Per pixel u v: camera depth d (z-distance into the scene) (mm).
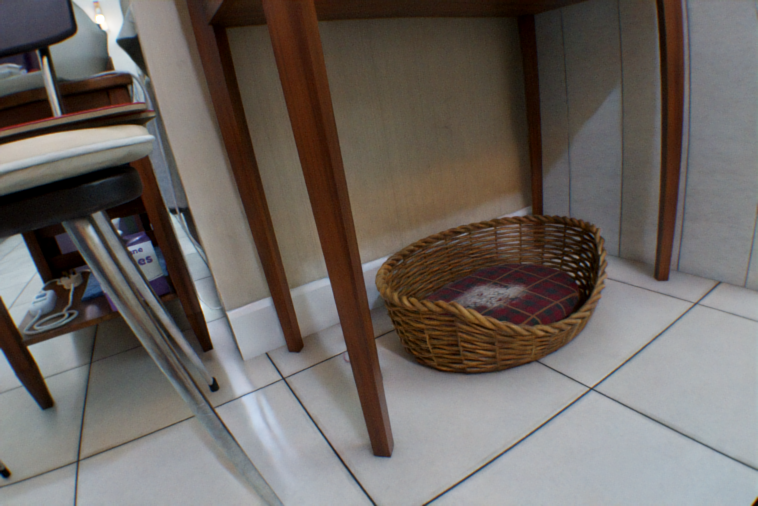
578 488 422
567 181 1028
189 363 815
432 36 847
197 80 651
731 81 637
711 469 395
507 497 430
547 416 536
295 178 775
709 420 463
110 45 3754
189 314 809
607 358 626
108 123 264
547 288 764
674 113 692
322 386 682
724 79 647
